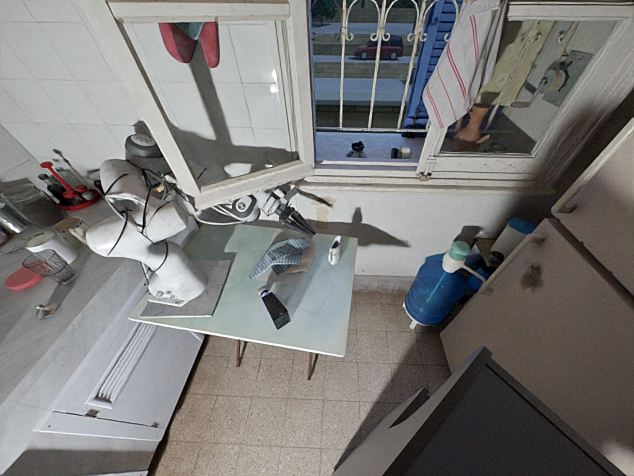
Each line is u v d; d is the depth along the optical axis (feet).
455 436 1.072
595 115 2.716
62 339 2.146
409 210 3.932
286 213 3.200
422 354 4.846
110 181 2.323
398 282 5.462
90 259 2.764
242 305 2.939
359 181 3.449
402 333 5.153
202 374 4.563
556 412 2.260
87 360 2.447
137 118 2.969
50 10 2.254
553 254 2.341
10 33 2.395
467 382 1.216
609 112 2.654
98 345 2.555
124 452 2.990
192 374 4.562
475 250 4.613
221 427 3.995
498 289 3.114
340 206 3.924
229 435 3.921
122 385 2.825
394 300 5.726
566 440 1.064
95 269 2.661
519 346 2.734
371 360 4.759
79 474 2.460
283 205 3.108
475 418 1.119
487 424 1.103
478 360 1.292
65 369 2.294
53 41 2.428
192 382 4.466
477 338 3.537
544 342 2.411
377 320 5.362
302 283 3.175
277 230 3.916
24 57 2.540
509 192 3.387
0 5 2.241
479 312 3.507
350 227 4.276
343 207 3.938
